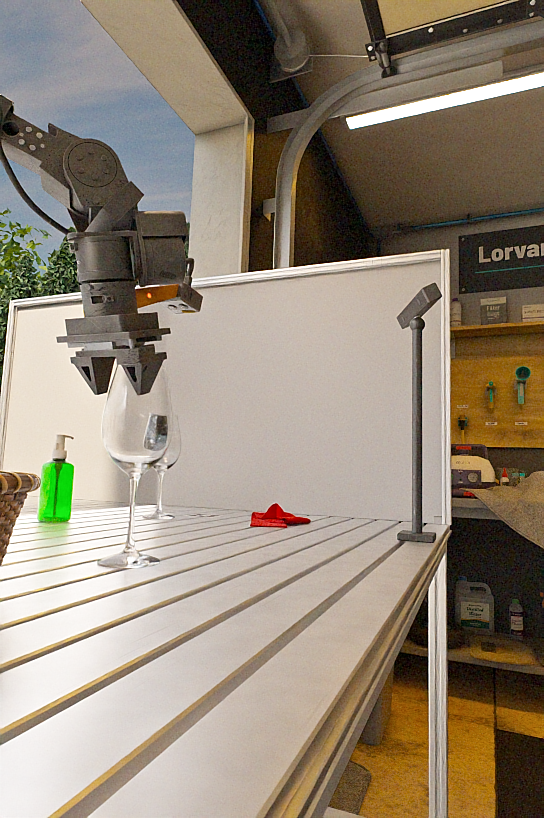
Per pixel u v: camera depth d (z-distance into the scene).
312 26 1.789
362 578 0.590
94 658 0.296
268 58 1.823
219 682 0.269
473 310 3.041
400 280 1.343
